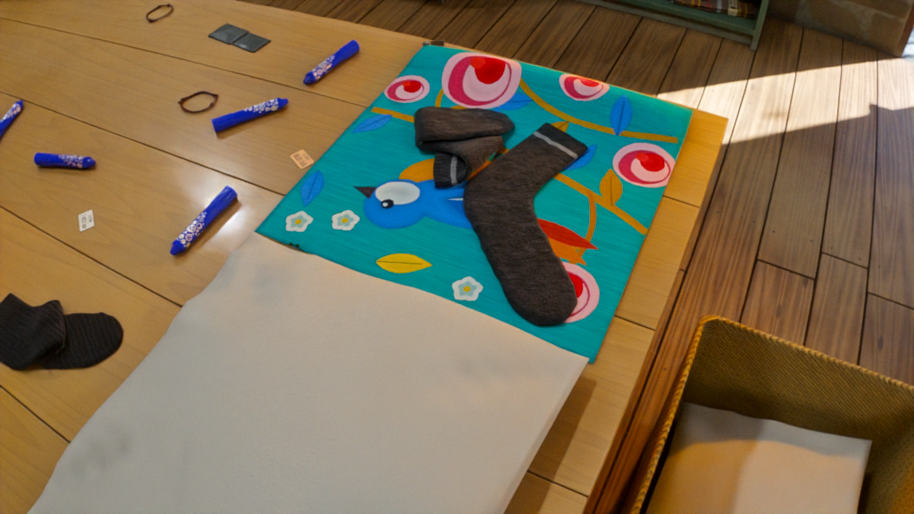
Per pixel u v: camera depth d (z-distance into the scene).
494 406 0.510
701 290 1.604
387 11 2.545
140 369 0.549
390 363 0.519
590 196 0.740
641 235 0.698
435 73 0.893
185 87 0.931
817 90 2.123
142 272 0.703
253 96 0.903
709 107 2.069
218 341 0.533
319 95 0.893
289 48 0.979
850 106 2.063
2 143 0.885
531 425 0.514
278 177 0.790
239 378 0.503
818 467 0.968
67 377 0.617
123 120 0.891
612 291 0.653
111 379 0.614
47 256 0.727
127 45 1.033
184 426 0.480
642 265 0.676
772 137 1.965
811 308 1.553
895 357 1.437
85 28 1.093
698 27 2.365
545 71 0.843
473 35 2.393
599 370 0.600
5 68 1.034
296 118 0.863
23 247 0.739
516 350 0.555
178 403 0.495
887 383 0.953
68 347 0.635
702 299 1.586
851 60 2.247
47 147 0.866
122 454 0.488
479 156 0.758
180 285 0.688
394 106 0.861
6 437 0.572
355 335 0.536
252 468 0.455
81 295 0.685
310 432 0.474
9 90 0.982
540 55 2.290
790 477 0.959
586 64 2.243
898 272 1.602
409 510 0.445
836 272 1.614
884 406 0.993
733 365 1.112
